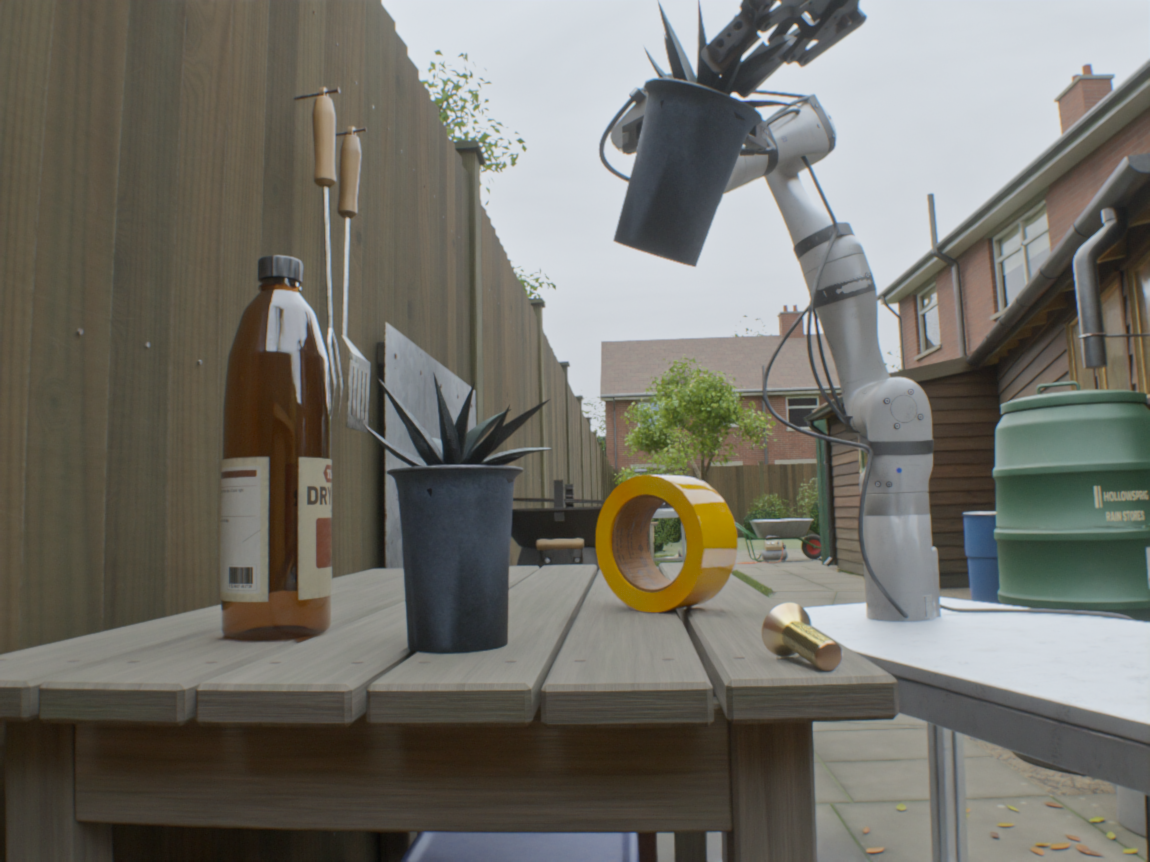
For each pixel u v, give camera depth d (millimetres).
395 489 1481
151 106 772
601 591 876
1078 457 2401
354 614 721
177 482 811
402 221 1678
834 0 556
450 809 459
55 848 468
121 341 724
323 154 1091
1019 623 1037
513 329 3344
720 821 449
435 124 2006
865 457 8992
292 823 464
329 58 1276
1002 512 2614
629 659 475
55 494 627
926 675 788
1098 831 1918
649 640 542
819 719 405
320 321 1220
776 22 541
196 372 848
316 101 1101
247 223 973
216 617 713
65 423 641
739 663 453
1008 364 6918
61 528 631
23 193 591
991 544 5916
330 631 617
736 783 448
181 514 814
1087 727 618
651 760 455
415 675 442
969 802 2169
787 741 447
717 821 449
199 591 835
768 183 1209
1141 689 654
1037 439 2487
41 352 620
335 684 423
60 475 633
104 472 680
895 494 1113
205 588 845
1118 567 2328
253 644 558
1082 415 2416
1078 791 2201
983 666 781
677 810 451
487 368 2664
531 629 607
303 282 1149
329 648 538
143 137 760
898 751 2658
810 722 449
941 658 831
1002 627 1011
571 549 1920
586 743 458
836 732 2918
